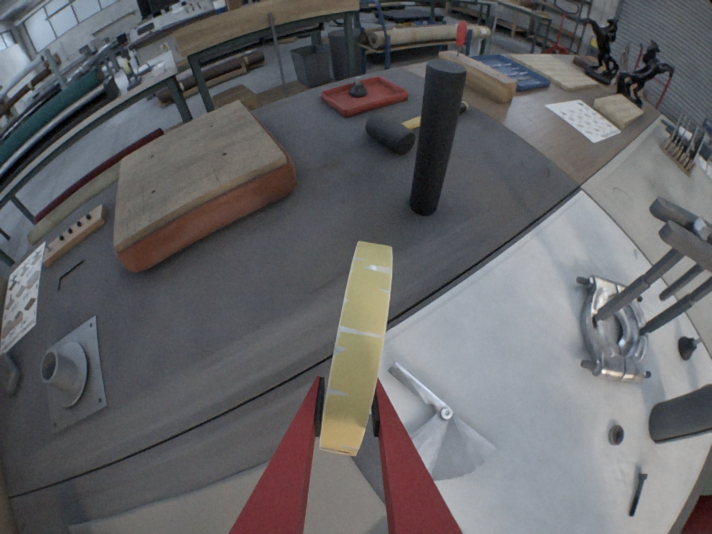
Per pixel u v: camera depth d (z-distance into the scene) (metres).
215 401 0.340
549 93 0.767
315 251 0.454
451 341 0.365
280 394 0.344
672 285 0.212
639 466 0.216
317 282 0.426
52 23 4.417
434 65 0.277
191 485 0.278
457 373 0.342
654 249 0.409
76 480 0.255
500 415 0.306
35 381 0.341
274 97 2.086
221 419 0.328
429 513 0.061
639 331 0.303
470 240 0.447
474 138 0.596
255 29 1.301
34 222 1.470
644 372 0.269
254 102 1.786
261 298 0.417
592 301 0.341
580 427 0.276
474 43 2.323
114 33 6.612
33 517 0.185
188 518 0.252
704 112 1.619
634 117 0.683
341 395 0.105
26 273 0.493
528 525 0.221
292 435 0.095
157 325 0.402
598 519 0.195
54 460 0.265
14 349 0.375
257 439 0.314
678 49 1.479
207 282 0.438
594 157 0.569
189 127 0.570
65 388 0.322
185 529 0.242
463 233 0.455
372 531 0.247
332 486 0.281
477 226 0.462
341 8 1.417
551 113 0.683
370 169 0.548
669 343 0.303
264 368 0.363
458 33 0.673
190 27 1.094
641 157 0.588
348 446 0.114
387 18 4.176
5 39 2.867
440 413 0.303
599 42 0.778
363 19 4.347
